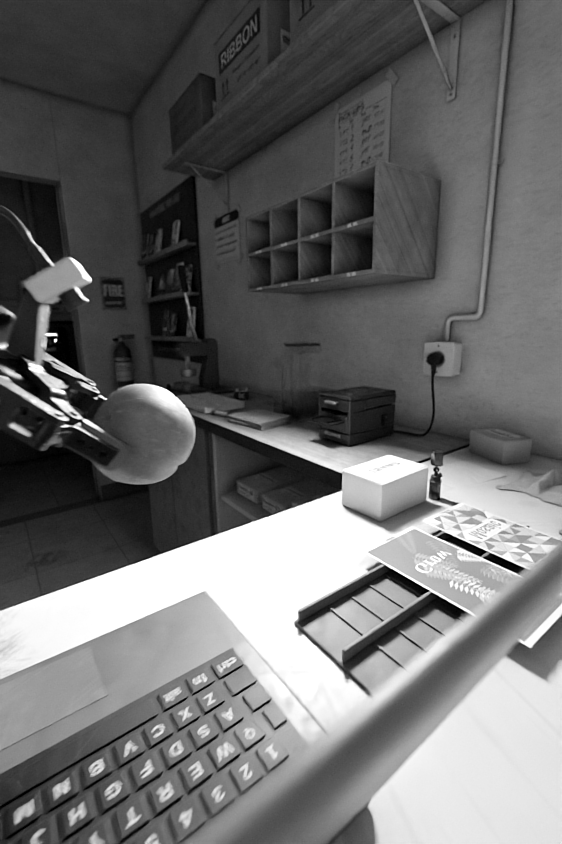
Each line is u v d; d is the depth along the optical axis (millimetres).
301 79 1082
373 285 1170
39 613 413
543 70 771
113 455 281
